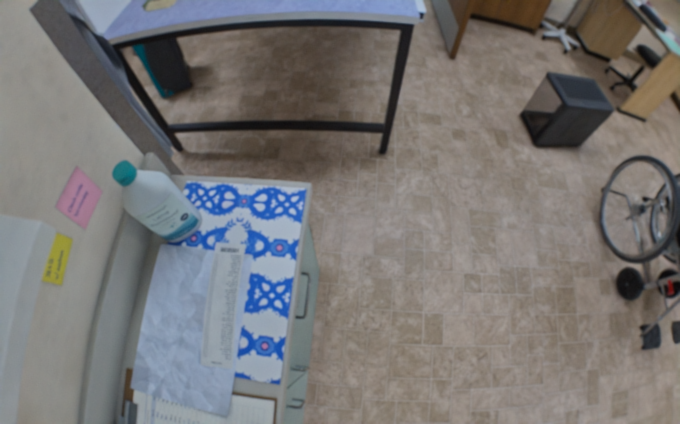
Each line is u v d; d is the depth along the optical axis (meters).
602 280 1.353
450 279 1.388
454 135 1.724
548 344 1.241
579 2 1.794
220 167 1.644
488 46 2.121
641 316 1.251
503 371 1.207
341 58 2.003
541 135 1.605
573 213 1.519
